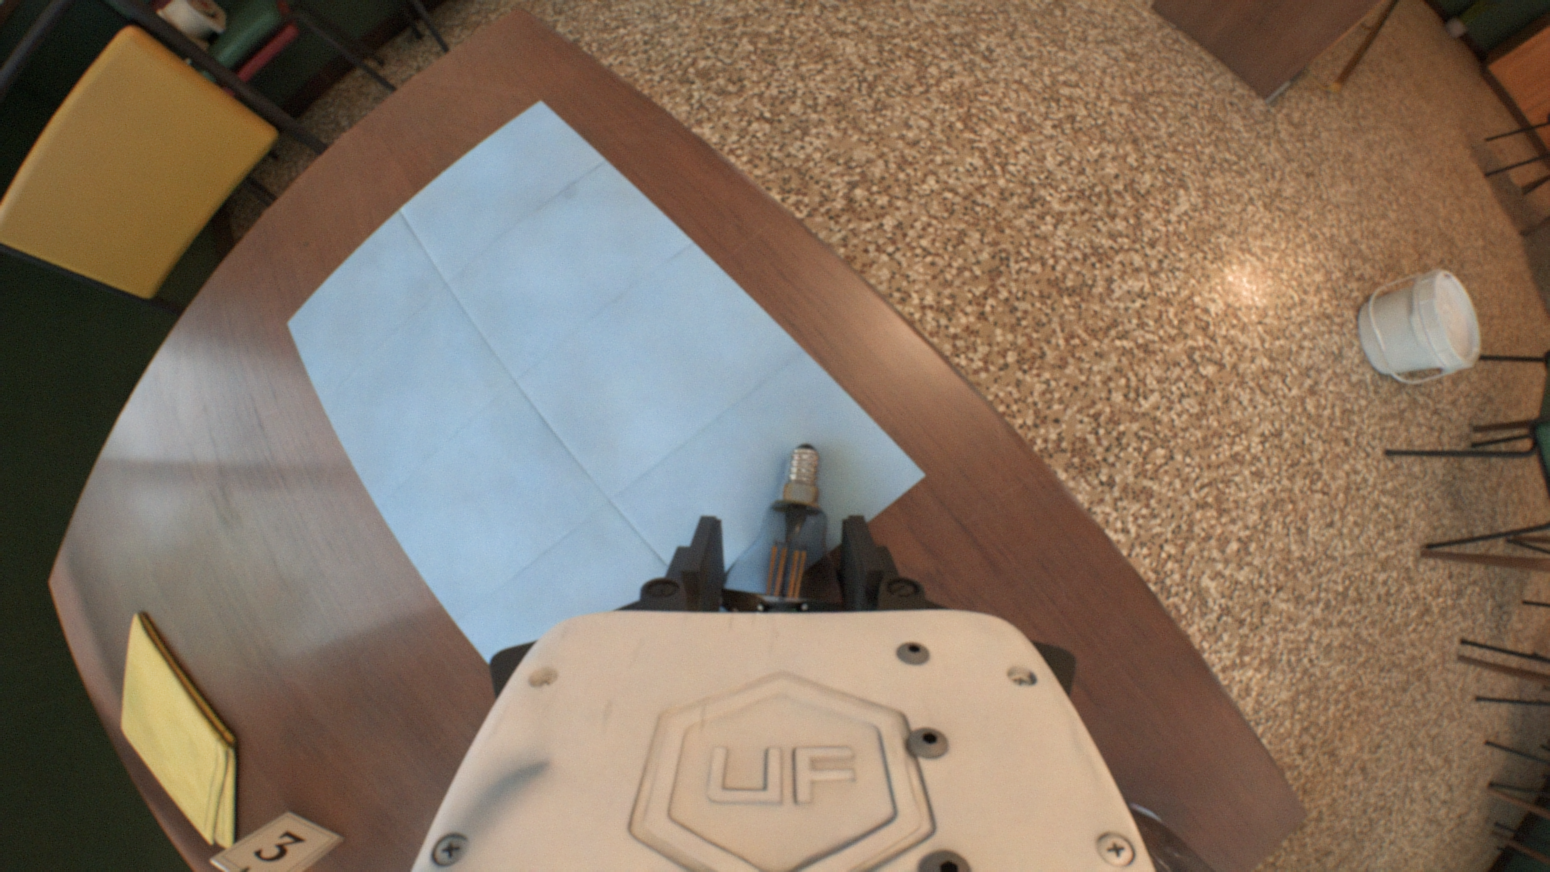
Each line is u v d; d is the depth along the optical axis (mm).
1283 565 848
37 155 156
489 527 194
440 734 181
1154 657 173
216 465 206
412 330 209
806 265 204
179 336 222
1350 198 974
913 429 193
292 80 1053
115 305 587
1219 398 914
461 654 186
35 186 169
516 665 97
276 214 228
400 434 201
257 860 124
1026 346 950
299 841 151
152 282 345
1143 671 173
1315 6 666
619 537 191
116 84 186
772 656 79
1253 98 1033
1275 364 917
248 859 121
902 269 983
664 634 85
